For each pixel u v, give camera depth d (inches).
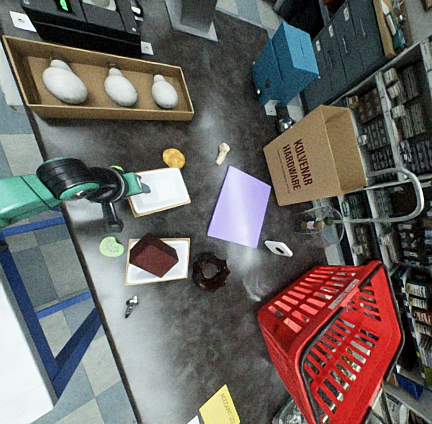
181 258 15.90
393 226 72.52
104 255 14.18
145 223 15.90
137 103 16.35
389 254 75.04
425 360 69.04
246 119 23.06
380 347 21.31
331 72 66.53
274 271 23.11
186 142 18.58
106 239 14.18
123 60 15.12
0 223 6.52
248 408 19.41
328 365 20.76
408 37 58.23
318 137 16.59
